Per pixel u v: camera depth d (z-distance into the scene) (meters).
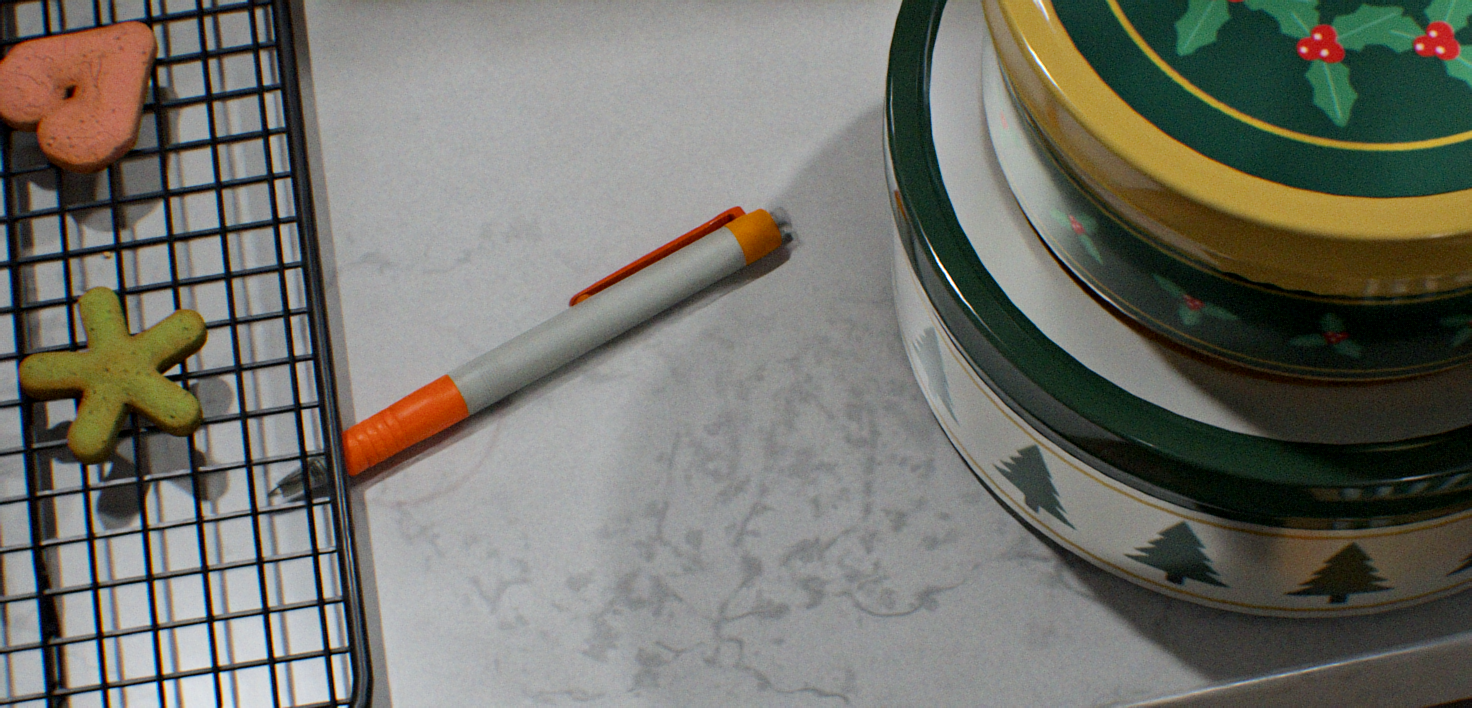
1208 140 0.767
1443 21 0.779
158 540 0.895
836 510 0.893
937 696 0.870
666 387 0.909
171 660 0.880
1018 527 0.889
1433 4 0.781
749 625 0.880
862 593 0.883
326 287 0.925
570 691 0.873
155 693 0.876
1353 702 0.890
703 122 0.943
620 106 0.946
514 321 0.919
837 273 0.922
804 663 0.875
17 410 0.912
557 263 0.926
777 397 0.907
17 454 0.906
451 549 0.891
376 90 0.951
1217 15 0.781
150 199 0.938
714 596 0.883
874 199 0.931
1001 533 0.888
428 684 0.875
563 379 0.911
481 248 0.928
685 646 0.878
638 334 0.916
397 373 0.913
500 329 0.918
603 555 0.889
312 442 0.905
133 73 0.926
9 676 0.879
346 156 0.942
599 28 0.957
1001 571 0.884
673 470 0.899
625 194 0.934
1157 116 0.770
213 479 0.902
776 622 0.880
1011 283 0.831
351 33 0.959
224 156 0.943
